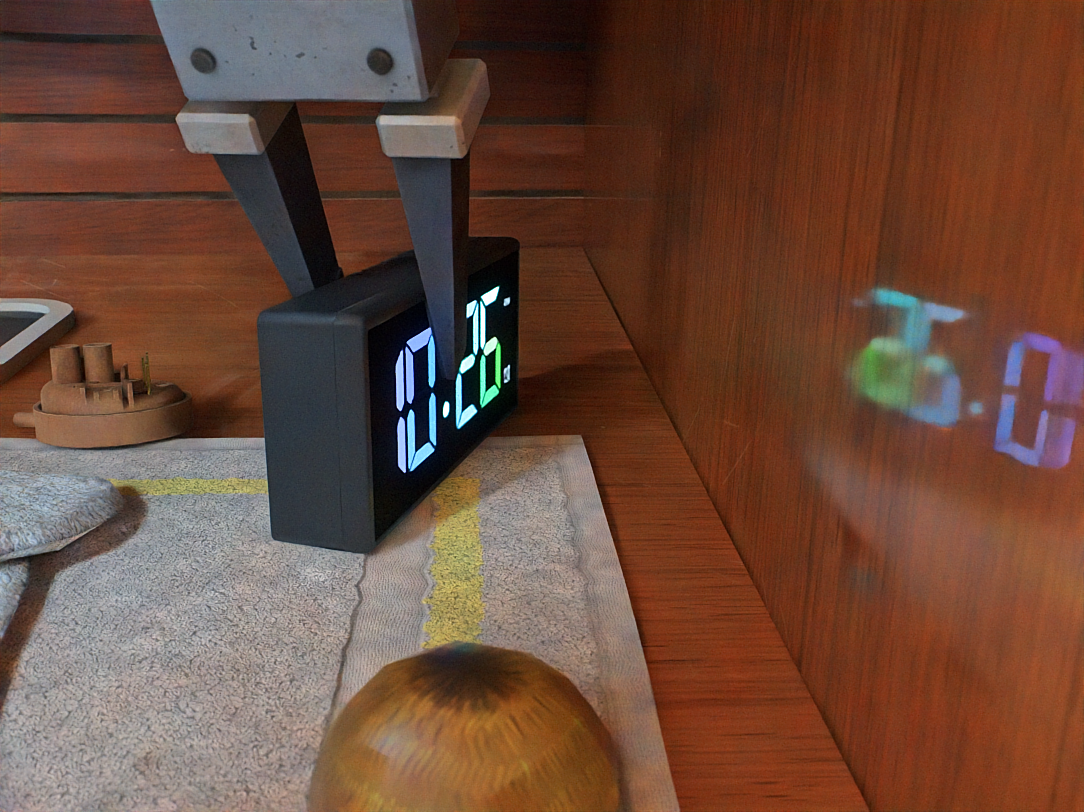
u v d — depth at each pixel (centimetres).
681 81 41.0
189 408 39.8
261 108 27.6
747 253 30.9
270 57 25.4
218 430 41.0
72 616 26.8
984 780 16.4
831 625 23.5
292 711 23.1
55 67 72.0
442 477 34.7
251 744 22.0
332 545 30.0
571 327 57.1
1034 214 14.9
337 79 25.5
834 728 23.3
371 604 27.6
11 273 68.0
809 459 25.1
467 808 16.7
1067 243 14.1
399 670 18.9
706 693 24.7
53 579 28.5
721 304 34.2
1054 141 14.4
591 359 51.2
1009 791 15.6
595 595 28.3
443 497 34.2
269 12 24.6
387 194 77.8
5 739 22.1
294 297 30.3
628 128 55.6
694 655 26.2
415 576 29.1
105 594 27.9
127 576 28.8
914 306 19.0
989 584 16.2
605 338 55.0
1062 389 14.2
